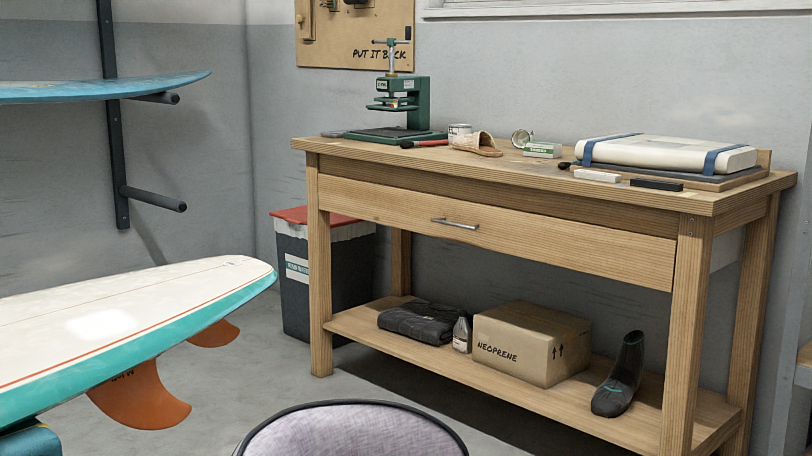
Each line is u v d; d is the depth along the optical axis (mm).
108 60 3208
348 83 3259
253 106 3756
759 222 2101
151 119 3422
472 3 2834
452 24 2819
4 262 3078
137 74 3340
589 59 2460
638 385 2294
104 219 3345
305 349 3162
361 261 3176
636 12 2306
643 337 2314
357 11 3131
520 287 2808
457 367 2479
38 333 1038
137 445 2418
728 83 2175
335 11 3221
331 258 3049
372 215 2542
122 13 3248
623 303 2525
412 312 2798
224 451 2384
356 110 3253
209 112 3626
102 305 1133
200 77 3103
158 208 3521
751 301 2153
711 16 2177
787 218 2128
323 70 3355
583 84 2490
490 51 2721
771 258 2146
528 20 2592
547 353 2297
